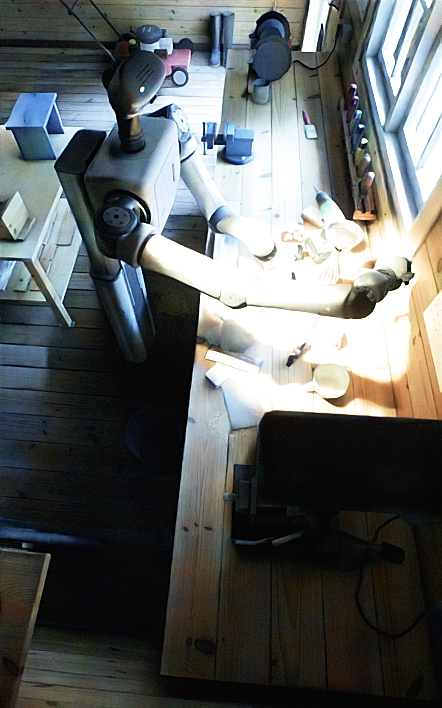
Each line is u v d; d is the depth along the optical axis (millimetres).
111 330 2428
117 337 1810
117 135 1086
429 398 1039
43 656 1165
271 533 889
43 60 4064
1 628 566
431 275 1068
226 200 1686
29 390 2249
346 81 2088
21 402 2201
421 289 1121
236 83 2167
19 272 2407
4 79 3891
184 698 904
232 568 1021
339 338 1285
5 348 2374
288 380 1284
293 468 519
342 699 996
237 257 1544
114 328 1740
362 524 1069
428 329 1064
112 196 1016
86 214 1188
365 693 892
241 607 978
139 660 1225
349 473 514
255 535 887
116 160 1032
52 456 2051
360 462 521
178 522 1078
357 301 834
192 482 1130
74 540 1430
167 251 965
